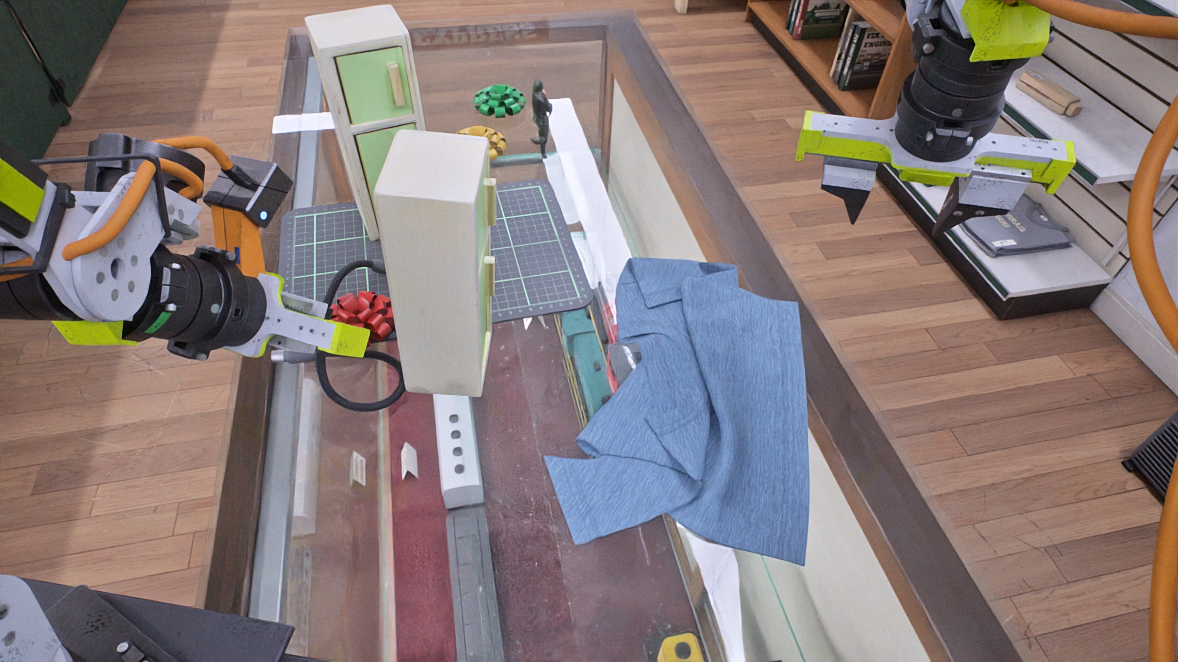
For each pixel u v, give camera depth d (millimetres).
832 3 2972
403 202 447
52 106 2456
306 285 682
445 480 1174
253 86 2809
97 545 1481
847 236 2293
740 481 544
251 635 424
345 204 771
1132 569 1532
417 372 575
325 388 578
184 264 441
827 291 2108
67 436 1662
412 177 457
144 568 1451
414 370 574
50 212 321
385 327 628
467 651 991
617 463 554
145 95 2731
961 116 456
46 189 320
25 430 1669
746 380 615
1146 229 246
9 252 334
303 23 3215
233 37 3093
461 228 462
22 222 303
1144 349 1947
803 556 509
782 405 603
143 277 384
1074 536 1581
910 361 1926
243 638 423
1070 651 1406
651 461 557
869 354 1938
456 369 571
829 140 523
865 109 2671
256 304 489
